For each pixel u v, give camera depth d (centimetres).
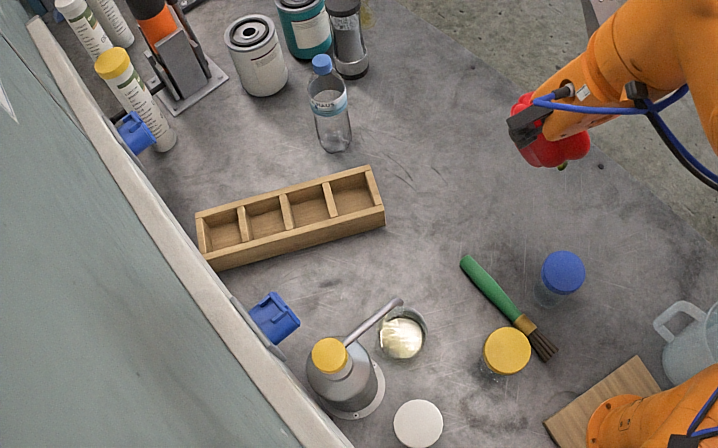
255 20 90.3
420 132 92.3
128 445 16.0
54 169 35.7
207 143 95.6
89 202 40.7
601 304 74.9
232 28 89.5
